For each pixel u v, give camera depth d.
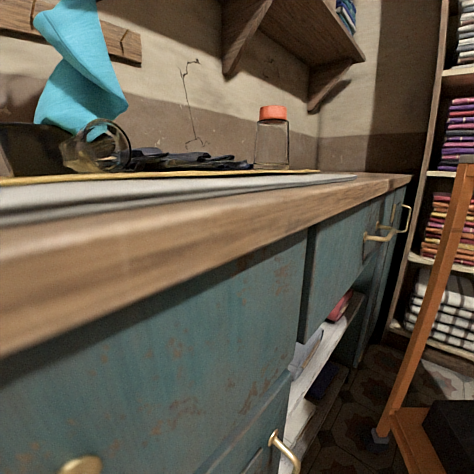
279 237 0.139
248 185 0.146
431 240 0.881
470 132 0.722
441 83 0.788
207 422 0.143
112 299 0.068
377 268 0.727
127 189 0.093
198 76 0.684
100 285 0.064
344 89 1.230
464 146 0.748
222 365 0.143
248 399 0.182
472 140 0.728
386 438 0.598
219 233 0.098
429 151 0.802
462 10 0.663
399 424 0.532
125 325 0.087
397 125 1.108
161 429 0.112
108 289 0.066
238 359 0.156
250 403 0.187
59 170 0.251
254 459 0.218
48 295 0.055
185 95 0.665
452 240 0.417
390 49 1.042
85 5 0.206
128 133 0.567
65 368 0.072
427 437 0.487
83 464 0.078
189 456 0.136
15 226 0.065
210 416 0.144
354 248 0.361
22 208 0.066
